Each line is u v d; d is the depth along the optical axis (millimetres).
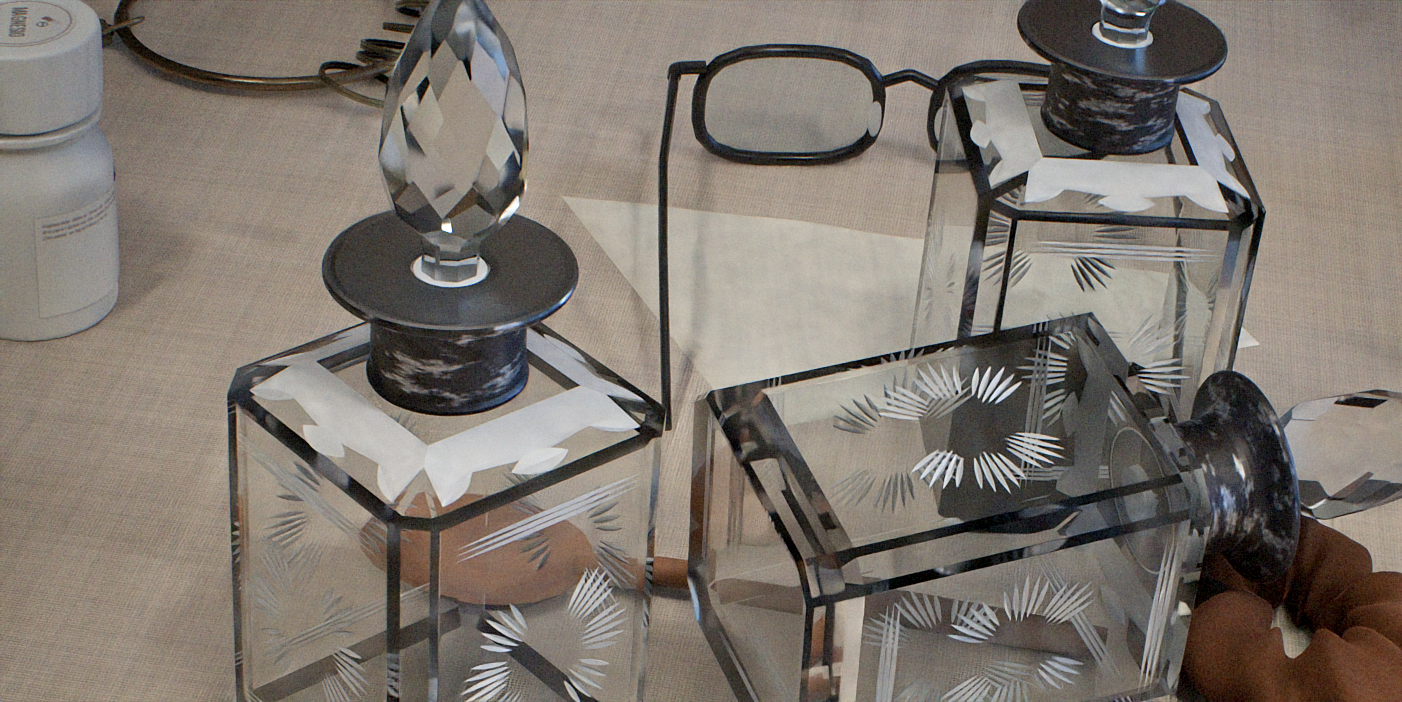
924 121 872
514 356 550
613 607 578
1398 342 797
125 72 851
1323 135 893
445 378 543
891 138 861
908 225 820
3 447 692
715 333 763
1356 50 945
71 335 734
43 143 699
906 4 936
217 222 785
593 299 771
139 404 712
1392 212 858
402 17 895
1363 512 728
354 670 561
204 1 893
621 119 854
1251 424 634
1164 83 639
